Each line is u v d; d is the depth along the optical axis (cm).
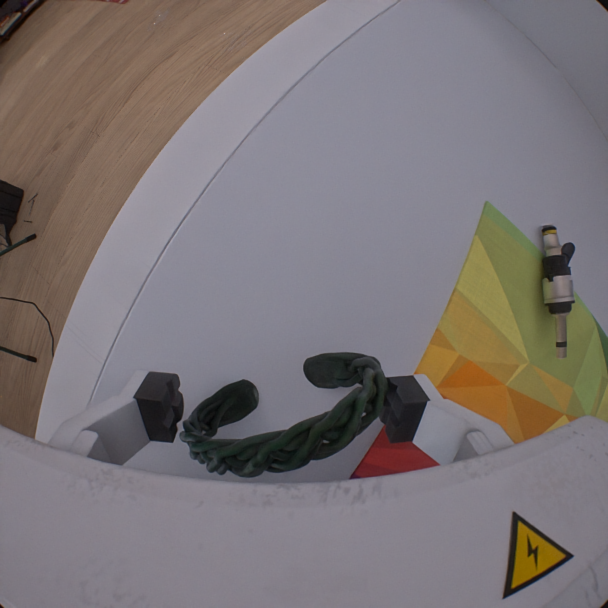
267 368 11.8
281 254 11.4
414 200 11.7
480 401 13.0
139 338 11.1
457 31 10.8
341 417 7.1
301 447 6.6
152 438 7.8
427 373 12.4
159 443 11.7
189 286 11.1
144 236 11.0
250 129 10.9
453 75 11.1
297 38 10.5
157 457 11.7
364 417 7.6
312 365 11.5
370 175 11.4
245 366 11.7
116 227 10.8
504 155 11.9
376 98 11.0
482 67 11.2
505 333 12.7
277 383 11.9
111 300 11.1
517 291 12.5
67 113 83.1
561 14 6.1
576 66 9.6
